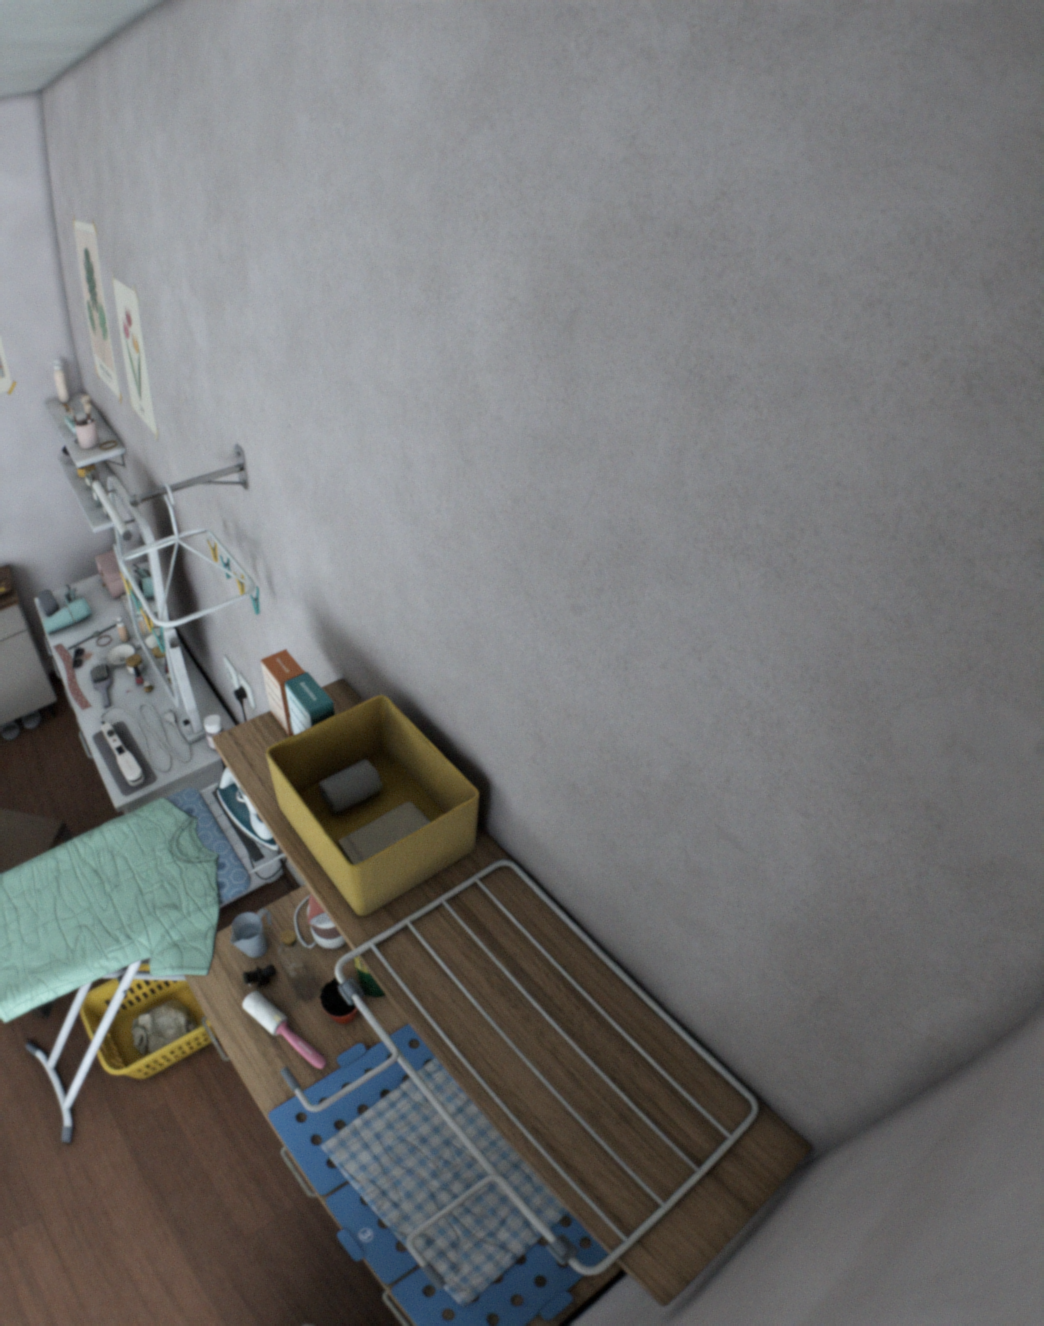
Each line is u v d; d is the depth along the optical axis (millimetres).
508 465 720
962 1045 517
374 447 918
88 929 1575
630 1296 884
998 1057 449
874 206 352
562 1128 758
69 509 3048
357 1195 1207
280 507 1269
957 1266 246
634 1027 865
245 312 1091
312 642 1396
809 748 556
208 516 1697
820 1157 719
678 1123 766
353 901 940
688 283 477
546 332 605
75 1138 1827
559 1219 1200
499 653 869
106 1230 1624
